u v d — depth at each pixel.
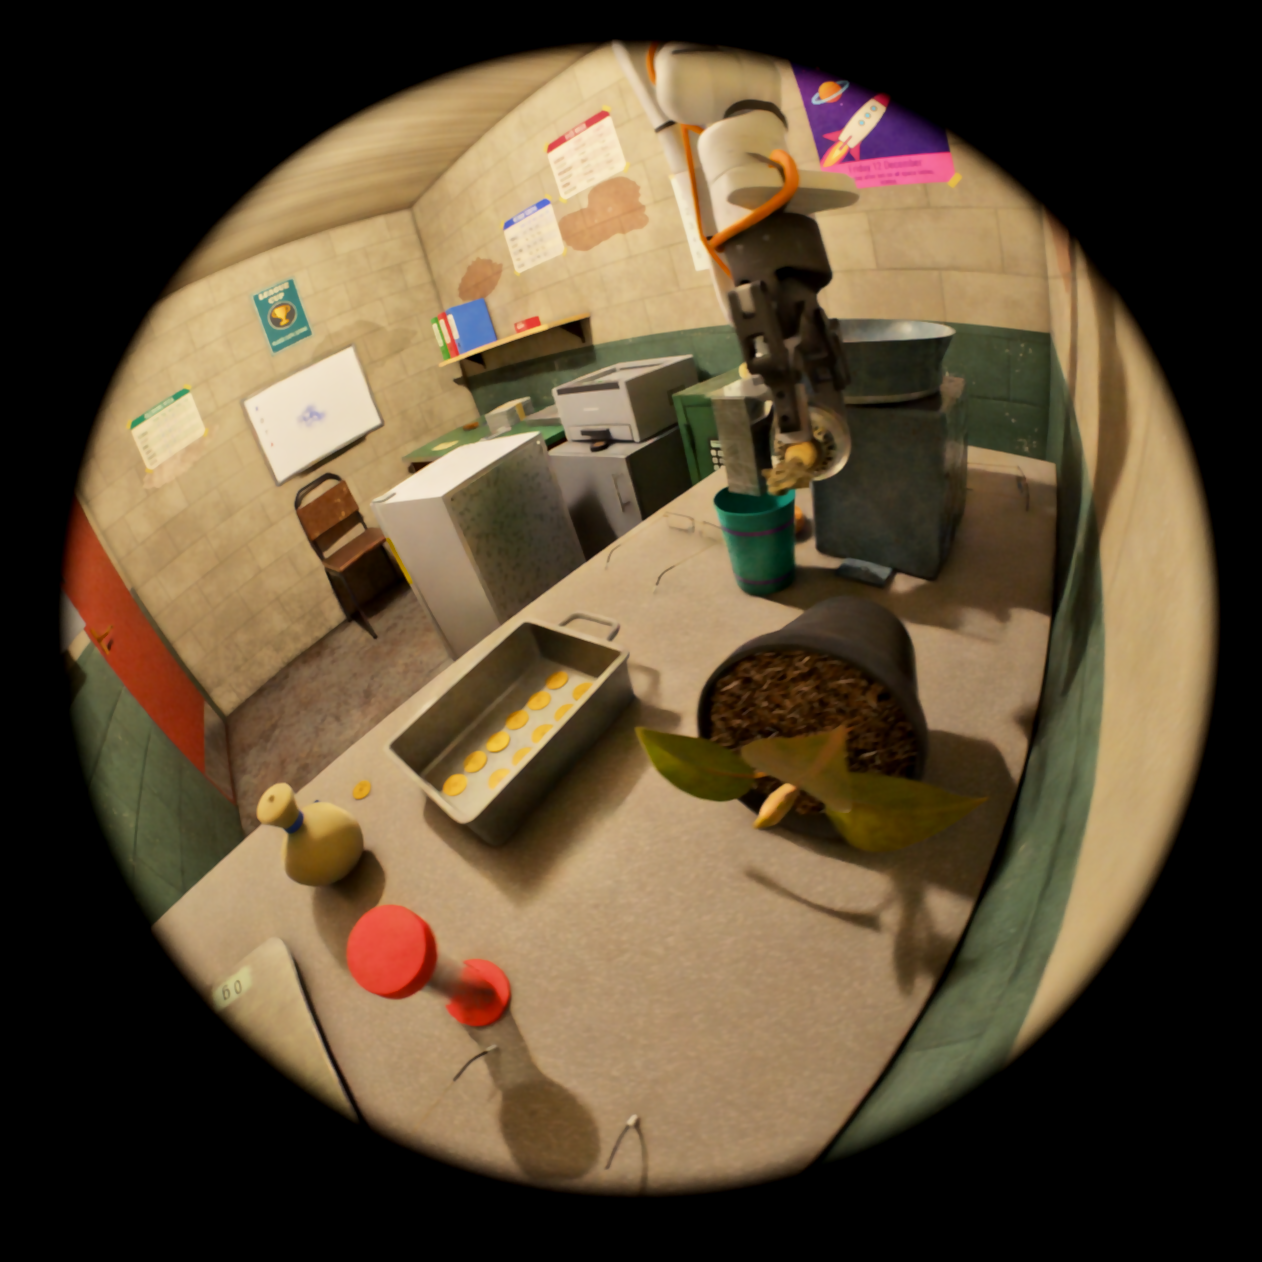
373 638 2.564
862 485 0.479
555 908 0.309
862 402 0.408
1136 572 0.127
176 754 1.365
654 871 0.319
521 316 2.310
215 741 1.905
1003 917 0.158
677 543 0.679
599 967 0.267
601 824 0.362
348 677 2.306
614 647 0.443
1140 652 0.107
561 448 1.899
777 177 0.202
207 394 1.803
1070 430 0.432
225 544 2.153
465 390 3.050
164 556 1.862
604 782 0.394
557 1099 0.192
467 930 0.303
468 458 1.593
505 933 0.298
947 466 0.411
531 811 0.382
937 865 0.258
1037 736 0.289
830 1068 0.178
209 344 1.700
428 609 1.781
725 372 1.790
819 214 1.118
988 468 0.659
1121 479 0.164
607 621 0.490
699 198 0.476
